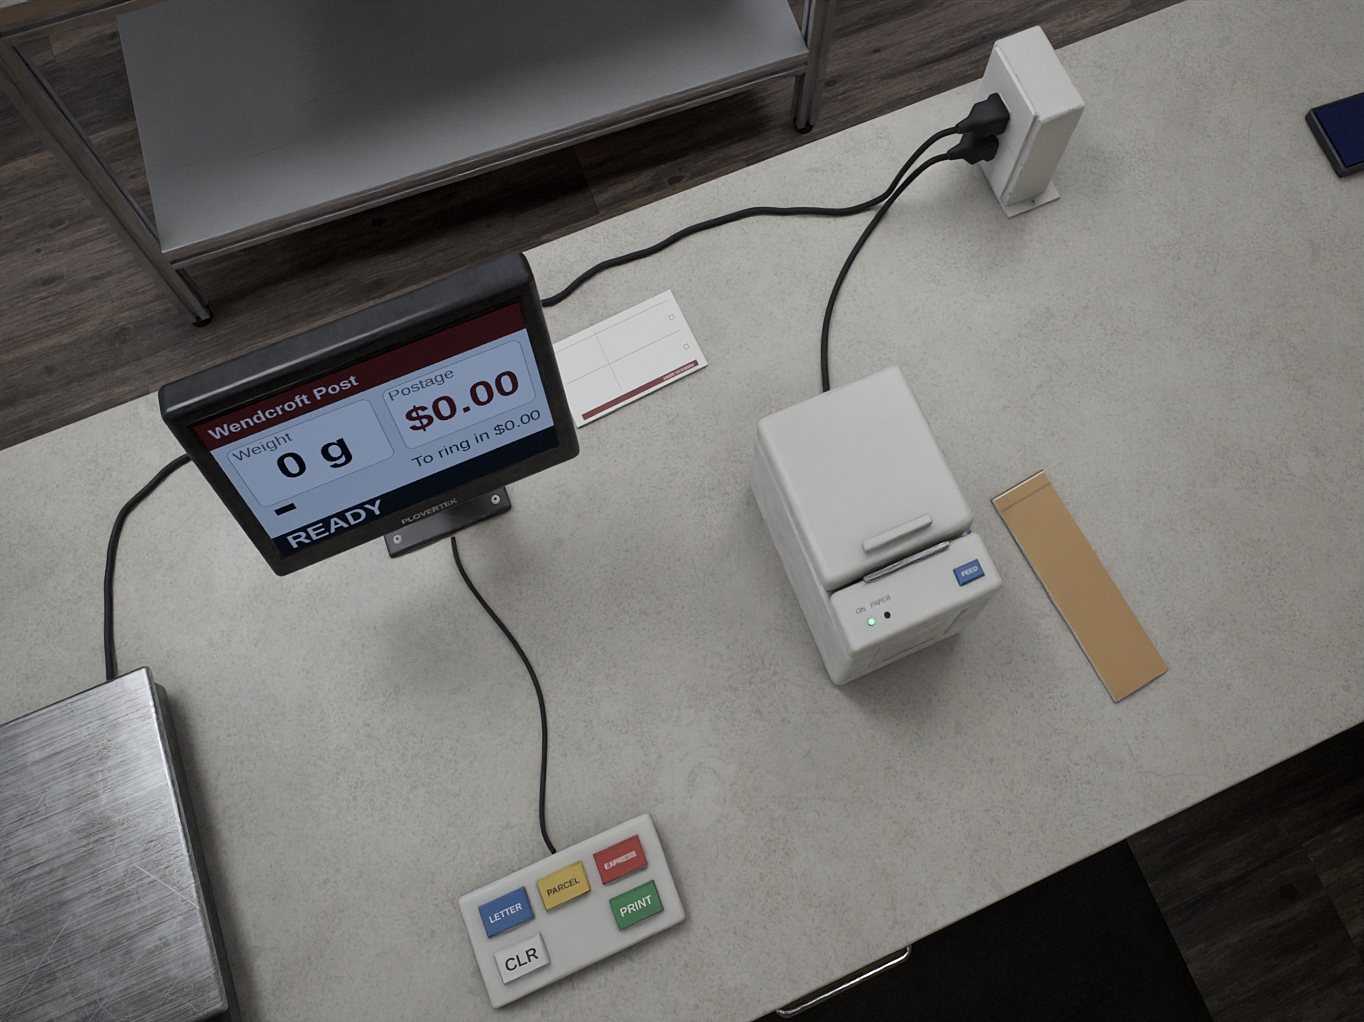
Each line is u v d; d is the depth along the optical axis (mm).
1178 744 996
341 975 934
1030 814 977
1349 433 1092
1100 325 1128
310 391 764
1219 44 1239
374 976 933
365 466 838
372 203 2021
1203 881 1838
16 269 2195
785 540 988
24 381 2119
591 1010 926
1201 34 1244
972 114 1089
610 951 925
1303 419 1096
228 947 940
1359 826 1866
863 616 891
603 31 2093
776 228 1163
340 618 1030
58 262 2201
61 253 2207
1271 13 1253
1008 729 1000
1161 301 1137
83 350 2140
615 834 939
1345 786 1887
